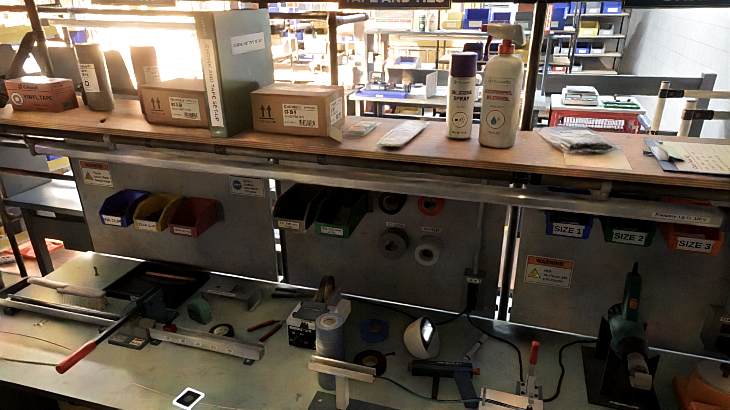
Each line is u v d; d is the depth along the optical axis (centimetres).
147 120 141.9
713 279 130.0
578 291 142.1
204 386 129.5
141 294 166.1
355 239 157.3
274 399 125.1
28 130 143.8
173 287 171.6
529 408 105.2
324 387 127.7
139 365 137.0
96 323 150.5
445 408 122.2
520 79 109.8
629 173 100.1
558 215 133.1
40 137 229.6
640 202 103.7
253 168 125.8
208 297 164.7
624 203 103.3
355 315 156.7
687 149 112.7
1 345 145.6
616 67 1088.2
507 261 146.7
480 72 527.6
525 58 568.4
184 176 167.5
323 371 117.3
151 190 174.1
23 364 138.2
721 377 117.2
